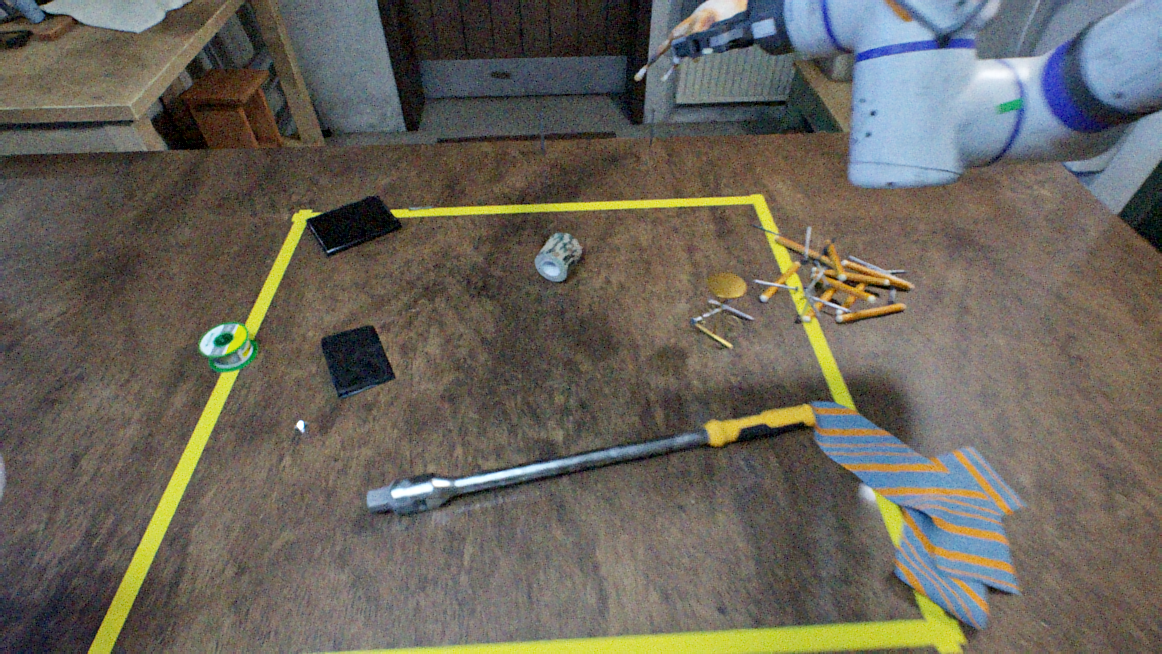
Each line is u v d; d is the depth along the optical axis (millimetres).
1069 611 559
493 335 796
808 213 982
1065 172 1067
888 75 545
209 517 620
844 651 535
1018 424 701
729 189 1029
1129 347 784
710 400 724
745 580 578
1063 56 510
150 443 681
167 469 658
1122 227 958
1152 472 659
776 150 1116
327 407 716
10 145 1152
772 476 654
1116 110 490
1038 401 724
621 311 827
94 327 804
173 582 575
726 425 669
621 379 745
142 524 615
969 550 594
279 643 539
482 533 609
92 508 627
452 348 780
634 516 622
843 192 1023
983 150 562
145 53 1231
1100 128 523
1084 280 872
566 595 568
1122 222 967
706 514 624
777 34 649
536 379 745
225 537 606
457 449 676
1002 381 745
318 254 908
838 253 913
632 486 646
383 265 891
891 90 546
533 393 730
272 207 990
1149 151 1281
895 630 547
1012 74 545
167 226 955
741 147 1123
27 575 580
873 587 574
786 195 1017
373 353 764
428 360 766
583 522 618
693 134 2675
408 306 833
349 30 2372
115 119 1098
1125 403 722
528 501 633
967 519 613
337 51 2427
